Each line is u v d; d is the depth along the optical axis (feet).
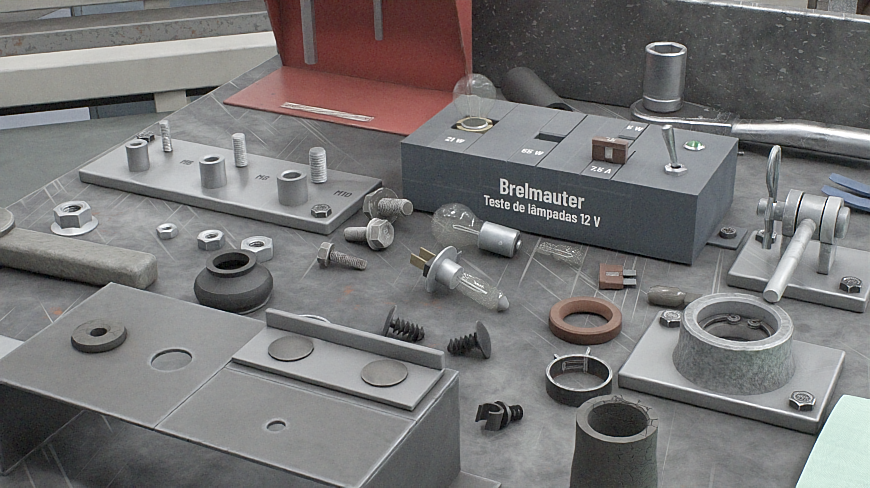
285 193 2.347
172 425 1.520
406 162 2.346
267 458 1.459
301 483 1.677
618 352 1.942
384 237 2.233
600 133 2.348
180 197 2.429
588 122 2.396
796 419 1.746
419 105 2.846
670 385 1.817
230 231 2.330
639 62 2.761
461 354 1.947
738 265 2.122
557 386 1.816
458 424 1.644
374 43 2.949
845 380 1.863
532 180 2.240
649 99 2.626
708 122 2.588
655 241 2.181
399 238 2.291
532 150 2.283
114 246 2.287
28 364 1.645
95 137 4.847
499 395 1.847
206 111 2.859
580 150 2.281
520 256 2.222
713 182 2.196
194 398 1.569
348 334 1.639
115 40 5.759
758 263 2.127
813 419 1.736
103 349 1.664
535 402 1.830
